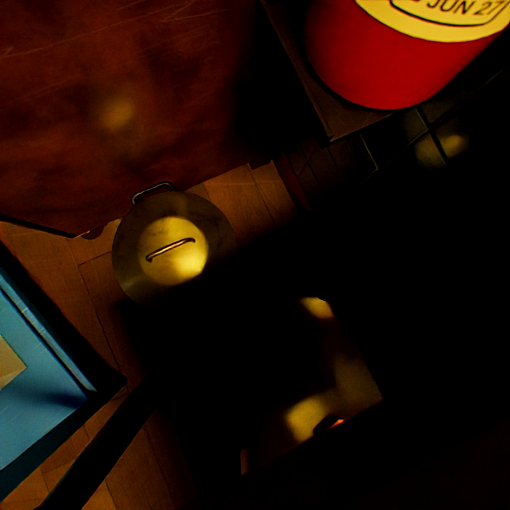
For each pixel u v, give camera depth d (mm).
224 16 309
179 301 527
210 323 765
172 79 361
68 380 597
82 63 289
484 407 106
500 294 192
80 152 416
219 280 537
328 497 100
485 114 235
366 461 107
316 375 584
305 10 173
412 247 398
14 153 362
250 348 585
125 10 259
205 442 734
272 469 126
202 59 351
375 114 191
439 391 126
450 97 256
